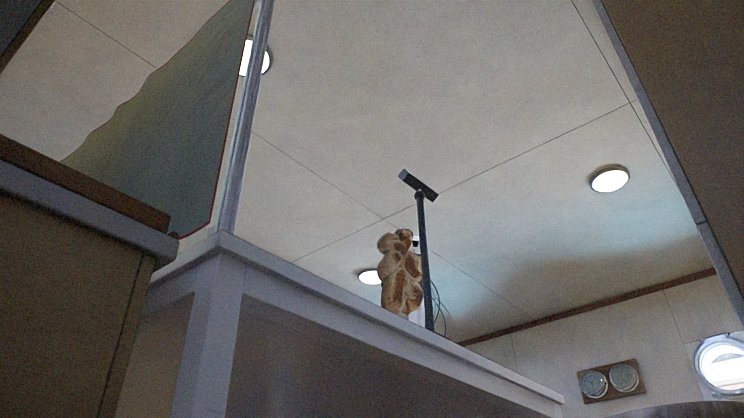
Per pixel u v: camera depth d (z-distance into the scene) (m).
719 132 0.840
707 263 3.182
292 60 1.854
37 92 1.951
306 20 1.719
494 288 3.404
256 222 2.710
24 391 0.470
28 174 0.541
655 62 0.981
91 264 0.566
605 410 3.271
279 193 2.506
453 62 1.873
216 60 0.929
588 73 1.923
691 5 0.985
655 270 3.244
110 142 1.198
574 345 3.591
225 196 0.706
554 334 3.723
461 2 1.673
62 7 1.658
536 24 1.745
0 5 0.998
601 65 1.892
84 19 1.696
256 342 0.937
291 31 1.753
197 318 0.628
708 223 0.792
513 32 1.770
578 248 2.994
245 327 0.878
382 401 1.287
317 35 1.768
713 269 3.226
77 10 1.668
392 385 1.173
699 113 0.878
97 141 1.304
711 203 0.799
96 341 0.538
